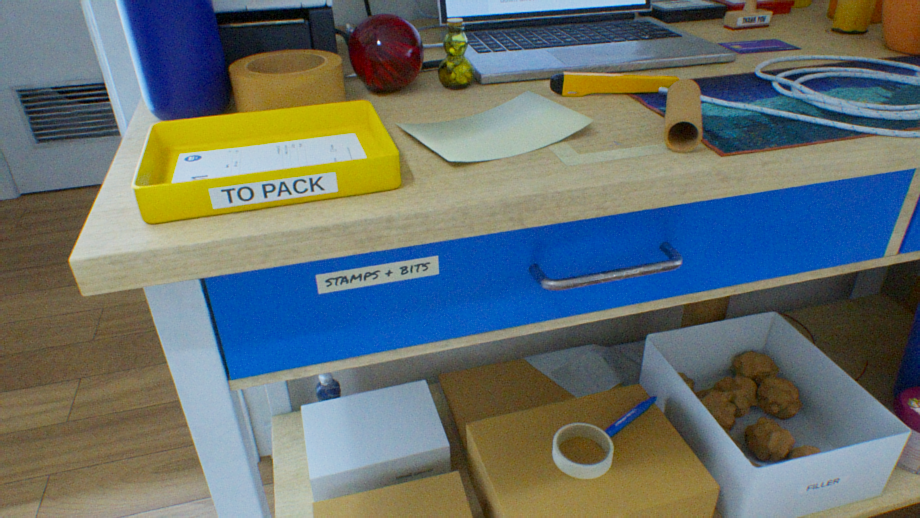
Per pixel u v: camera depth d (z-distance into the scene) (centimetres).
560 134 59.0
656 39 85.1
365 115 61.3
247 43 69.8
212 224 46.8
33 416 156.7
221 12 68.1
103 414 156.8
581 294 60.8
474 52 81.3
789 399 118.5
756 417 124.3
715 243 62.1
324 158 55.4
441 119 64.6
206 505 134.1
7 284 206.4
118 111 101.6
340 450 108.7
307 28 70.4
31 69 240.0
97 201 50.4
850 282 168.7
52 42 237.5
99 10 92.8
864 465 102.7
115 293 200.9
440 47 89.0
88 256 43.4
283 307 52.9
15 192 259.8
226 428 57.3
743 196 60.1
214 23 62.7
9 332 185.1
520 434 106.3
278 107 62.1
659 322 157.2
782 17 100.7
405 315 56.6
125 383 166.0
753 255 64.2
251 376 55.9
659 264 57.1
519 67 75.2
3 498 136.6
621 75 69.1
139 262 44.4
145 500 135.5
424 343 58.7
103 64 100.1
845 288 169.3
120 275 44.5
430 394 119.6
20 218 244.9
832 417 117.4
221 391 55.1
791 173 56.0
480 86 73.6
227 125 58.2
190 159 55.7
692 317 135.4
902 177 64.4
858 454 100.6
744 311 163.4
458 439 119.7
